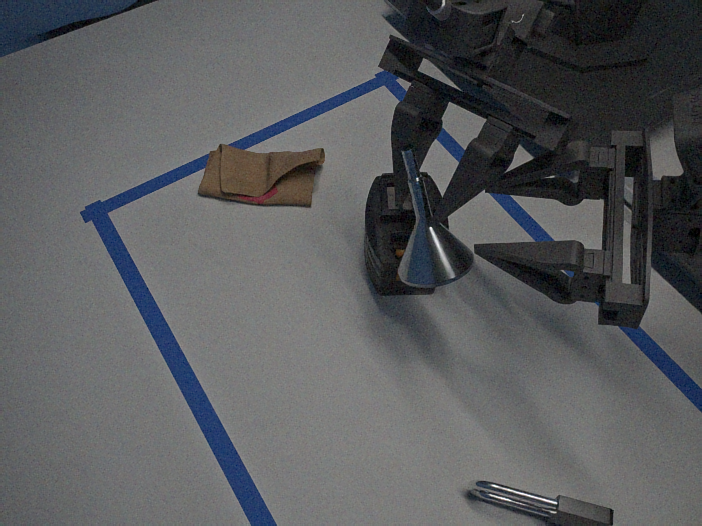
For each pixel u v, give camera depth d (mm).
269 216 674
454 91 423
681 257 590
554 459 532
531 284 424
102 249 650
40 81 791
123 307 613
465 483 521
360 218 672
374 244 578
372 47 827
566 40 750
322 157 699
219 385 569
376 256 571
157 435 544
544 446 538
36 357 584
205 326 601
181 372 575
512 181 455
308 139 736
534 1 402
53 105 767
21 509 510
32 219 672
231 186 671
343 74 798
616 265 384
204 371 576
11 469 528
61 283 628
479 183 444
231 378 572
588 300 411
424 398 562
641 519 506
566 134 398
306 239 657
